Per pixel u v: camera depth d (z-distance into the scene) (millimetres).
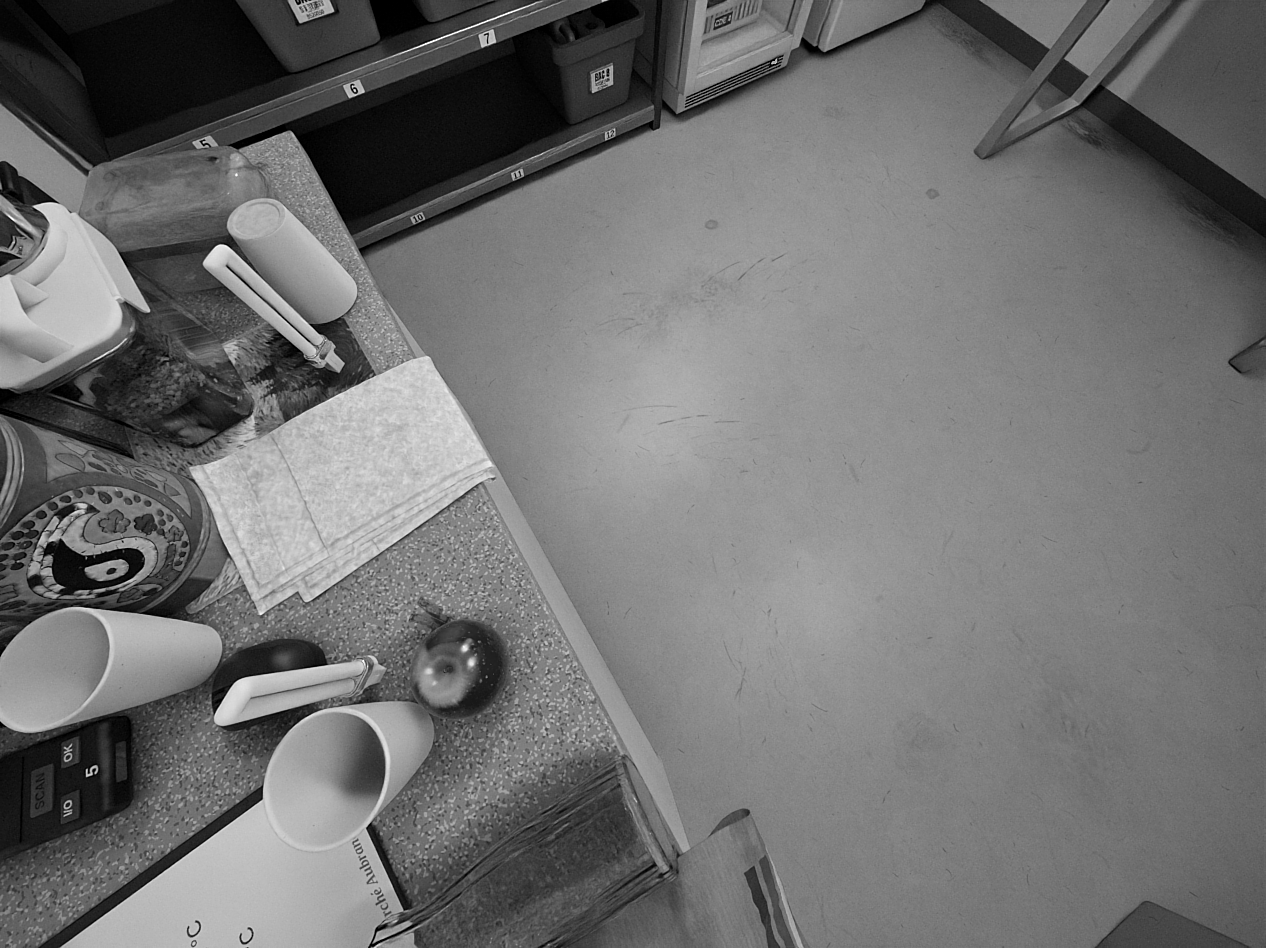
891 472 1416
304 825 284
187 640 366
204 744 378
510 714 383
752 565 1328
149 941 334
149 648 330
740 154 1865
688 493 1401
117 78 1246
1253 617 1269
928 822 1123
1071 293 1627
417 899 343
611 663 1246
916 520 1367
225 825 357
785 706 1208
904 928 1057
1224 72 1601
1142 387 1504
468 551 428
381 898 341
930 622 1273
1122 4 1718
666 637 1267
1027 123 1866
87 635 344
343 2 1172
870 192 1791
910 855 1101
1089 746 1172
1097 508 1373
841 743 1179
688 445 1452
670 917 331
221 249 344
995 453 1433
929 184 1802
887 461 1428
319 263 466
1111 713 1196
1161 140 1795
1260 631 1257
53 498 294
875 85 1992
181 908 340
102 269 351
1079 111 1927
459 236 1739
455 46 1319
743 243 1715
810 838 1114
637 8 1568
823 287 1646
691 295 1640
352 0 1178
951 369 1532
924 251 1694
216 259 341
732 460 1434
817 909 1070
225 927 336
